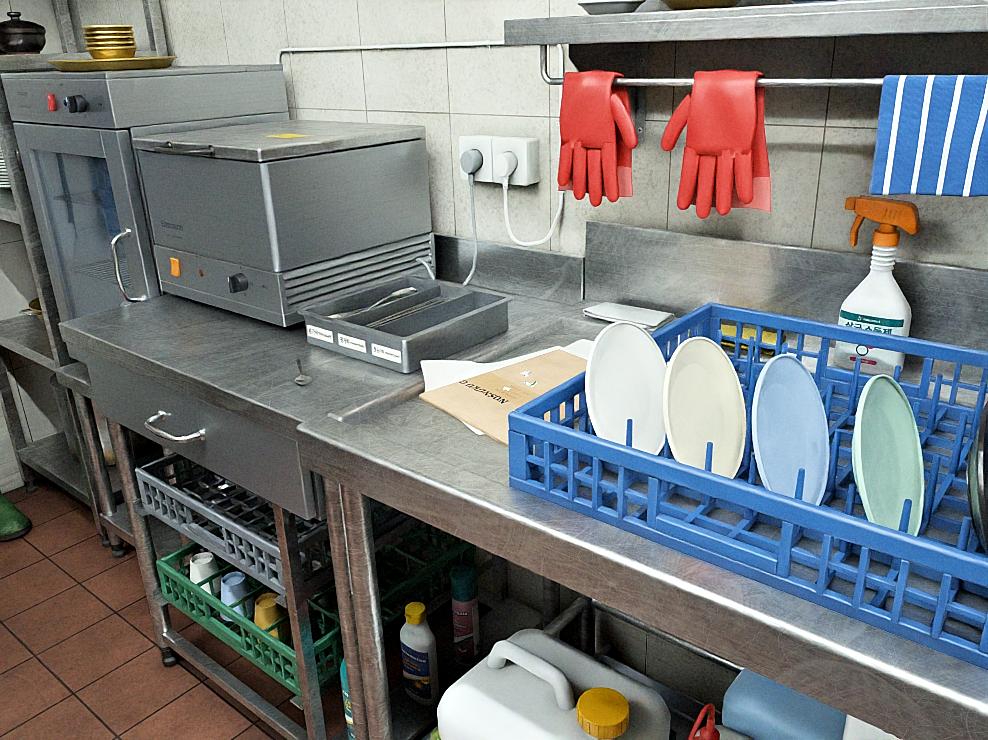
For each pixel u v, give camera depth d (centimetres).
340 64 180.2
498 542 87.9
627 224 146.1
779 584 74.1
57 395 243.4
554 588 178.0
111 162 165.8
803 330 115.9
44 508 258.0
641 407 98.2
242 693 167.4
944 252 114.7
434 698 160.6
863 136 116.7
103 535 235.0
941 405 107.0
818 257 124.6
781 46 120.1
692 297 140.5
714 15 97.3
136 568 226.3
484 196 165.4
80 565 228.4
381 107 176.2
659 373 100.5
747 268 132.4
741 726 117.3
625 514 84.0
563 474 94.8
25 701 180.7
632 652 178.6
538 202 157.2
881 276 112.3
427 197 166.9
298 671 146.4
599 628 182.9
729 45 124.8
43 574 225.0
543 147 152.5
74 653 194.8
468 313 135.4
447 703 118.9
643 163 140.3
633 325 96.9
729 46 124.9
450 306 144.4
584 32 108.9
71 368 210.6
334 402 118.4
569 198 152.3
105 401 157.1
